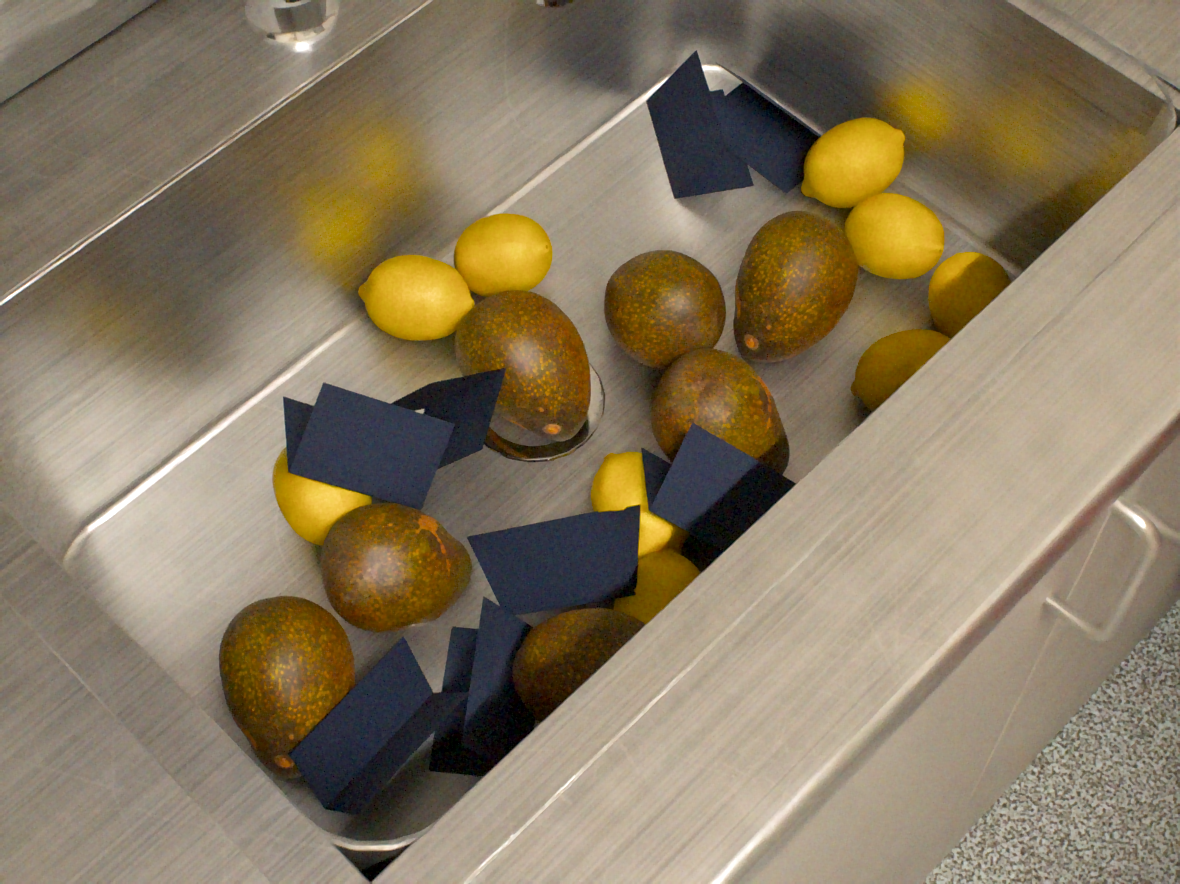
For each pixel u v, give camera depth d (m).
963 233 1.196
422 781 0.998
